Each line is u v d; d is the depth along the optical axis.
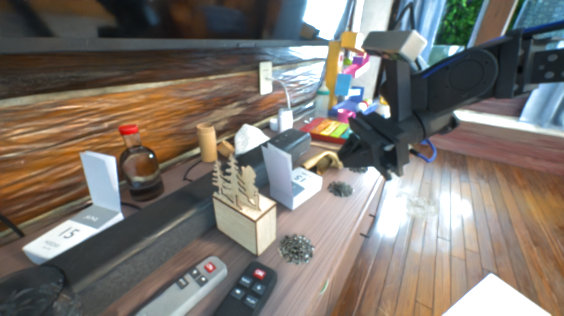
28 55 0.360
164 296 0.279
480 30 1.956
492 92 0.249
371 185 0.536
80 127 0.438
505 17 1.847
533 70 0.229
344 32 0.861
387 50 0.265
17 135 0.373
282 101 1.010
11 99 0.363
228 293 0.287
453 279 0.975
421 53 2.193
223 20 0.476
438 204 1.424
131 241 0.300
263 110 0.913
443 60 0.254
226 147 0.608
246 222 0.331
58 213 0.453
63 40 0.292
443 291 0.927
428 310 0.860
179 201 0.374
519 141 1.827
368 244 1.132
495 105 2.073
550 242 1.171
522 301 0.431
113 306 0.285
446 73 0.274
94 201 0.403
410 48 0.246
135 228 0.320
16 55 0.350
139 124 0.526
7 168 0.373
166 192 0.493
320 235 0.396
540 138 1.752
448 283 0.959
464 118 1.961
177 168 0.583
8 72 0.347
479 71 0.246
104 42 0.328
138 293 0.300
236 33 0.519
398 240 1.159
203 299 0.295
